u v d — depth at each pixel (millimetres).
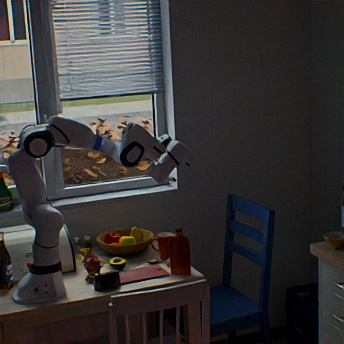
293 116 3859
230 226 3643
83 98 3481
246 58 3687
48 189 3524
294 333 3931
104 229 3571
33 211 2857
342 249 2816
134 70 3559
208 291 2645
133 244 3302
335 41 3608
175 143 2966
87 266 3131
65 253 3201
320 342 3000
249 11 3642
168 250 3287
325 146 3815
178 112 3601
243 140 3771
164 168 2987
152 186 3756
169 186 3737
